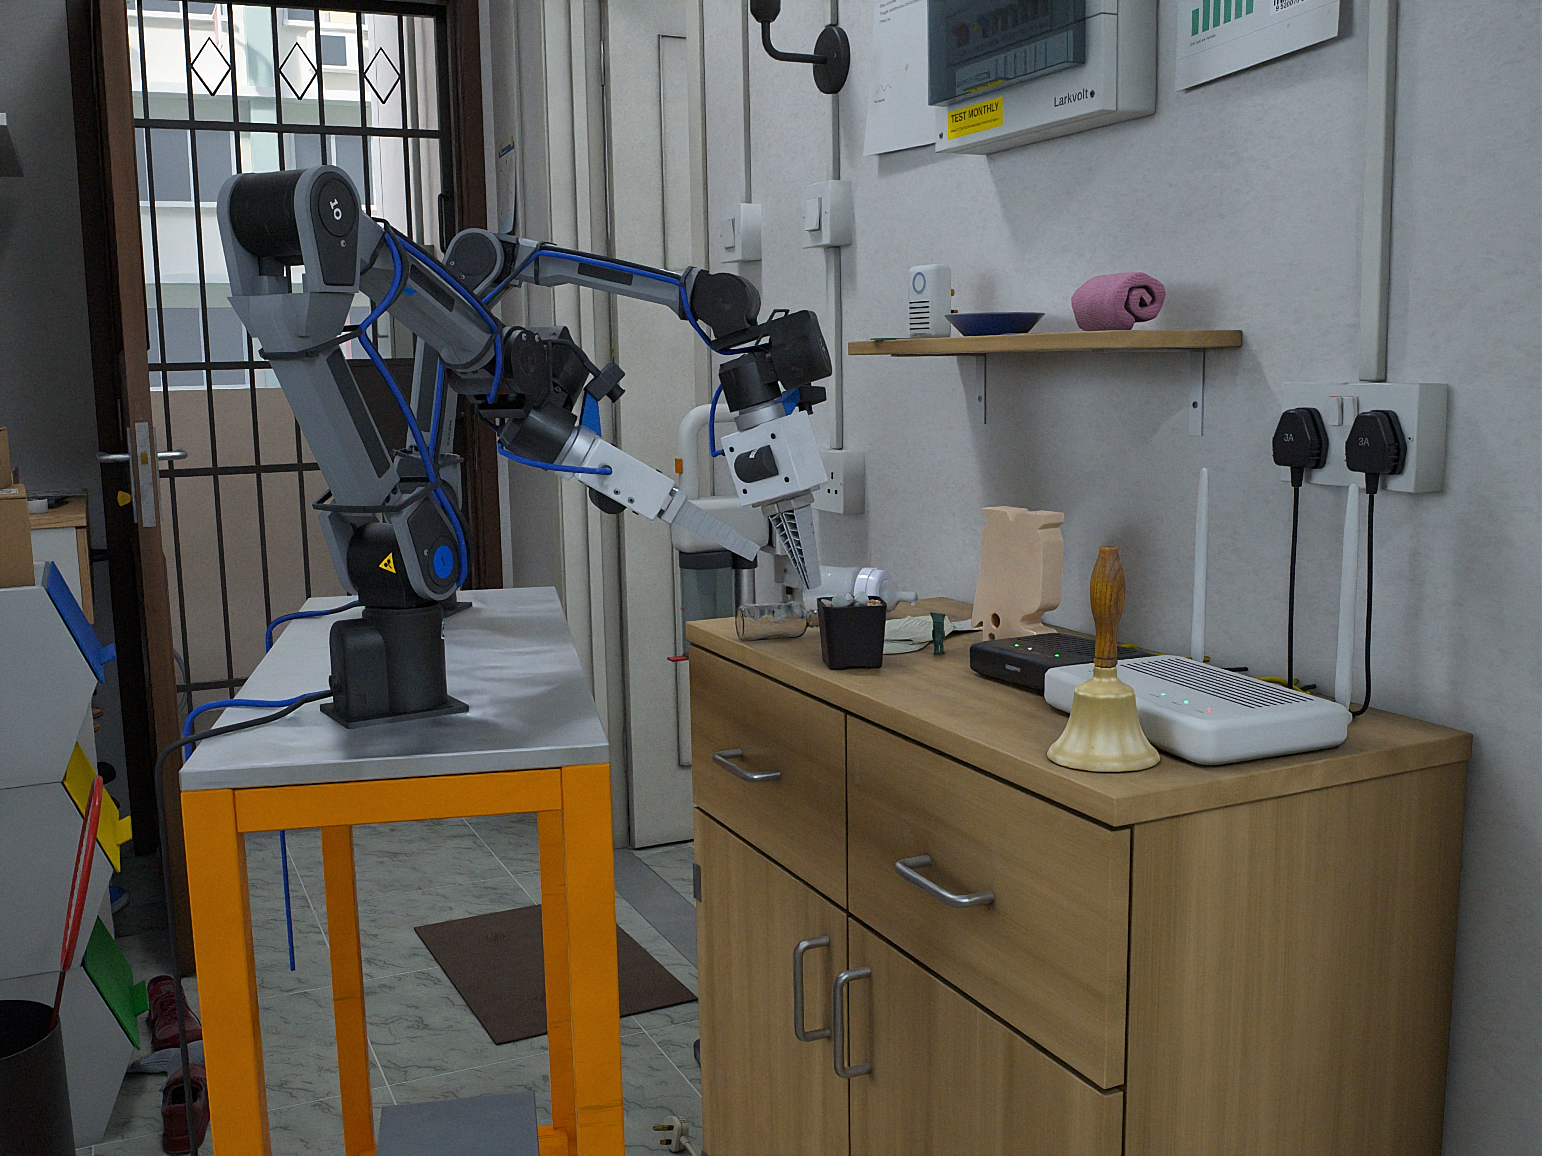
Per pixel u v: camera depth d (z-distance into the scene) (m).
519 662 1.378
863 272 1.990
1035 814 1.086
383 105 4.916
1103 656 1.073
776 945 1.545
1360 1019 1.133
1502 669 1.119
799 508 1.565
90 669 2.093
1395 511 1.202
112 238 2.679
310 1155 2.148
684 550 2.164
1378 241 1.179
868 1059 1.369
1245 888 1.062
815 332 1.529
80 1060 2.157
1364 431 1.155
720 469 2.500
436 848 3.541
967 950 1.190
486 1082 2.368
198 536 4.938
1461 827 1.154
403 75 3.691
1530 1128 1.124
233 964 1.047
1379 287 1.184
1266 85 1.292
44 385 3.304
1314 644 1.296
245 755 1.058
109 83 2.537
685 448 2.153
